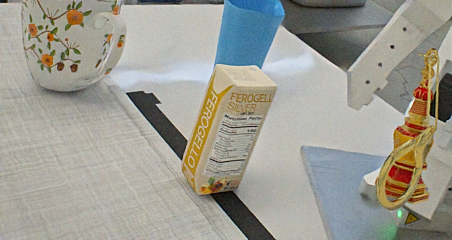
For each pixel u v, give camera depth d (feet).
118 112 1.605
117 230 1.195
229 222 1.321
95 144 1.442
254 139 1.356
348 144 1.814
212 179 1.339
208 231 1.268
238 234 1.292
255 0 1.976
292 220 1.391
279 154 1.647
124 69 1.854
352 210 1.447
